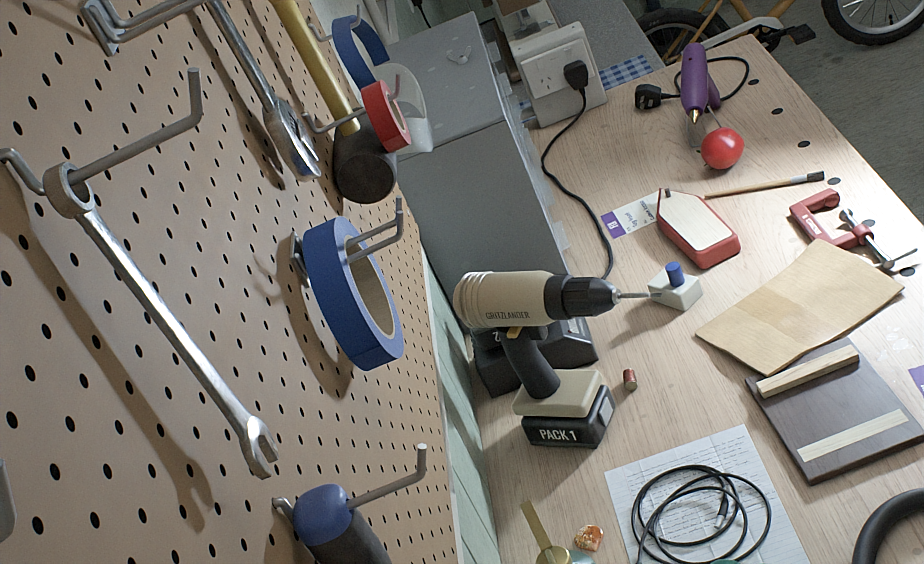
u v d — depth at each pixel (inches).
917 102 127.69
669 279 56.56
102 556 15.21
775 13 136.20
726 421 49.59
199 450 19.63
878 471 44.36
